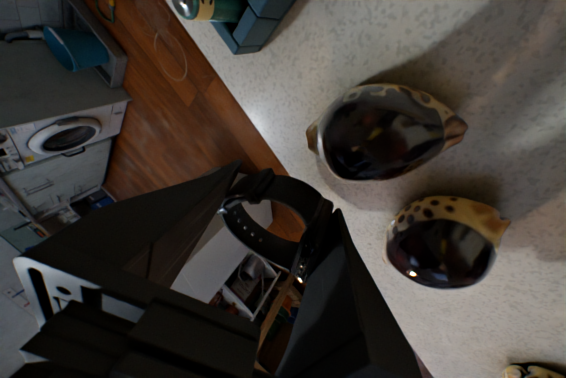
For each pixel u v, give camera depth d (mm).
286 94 137
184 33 1132
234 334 52
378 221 158
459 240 103
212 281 1112
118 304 54
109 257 51
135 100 1684
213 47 144
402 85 97
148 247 60
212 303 1708
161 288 51
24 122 1231
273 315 1721
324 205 121
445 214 109
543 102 86
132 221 61
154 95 1537
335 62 114
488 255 102
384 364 62
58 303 54
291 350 104
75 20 1438
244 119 1262
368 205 155
